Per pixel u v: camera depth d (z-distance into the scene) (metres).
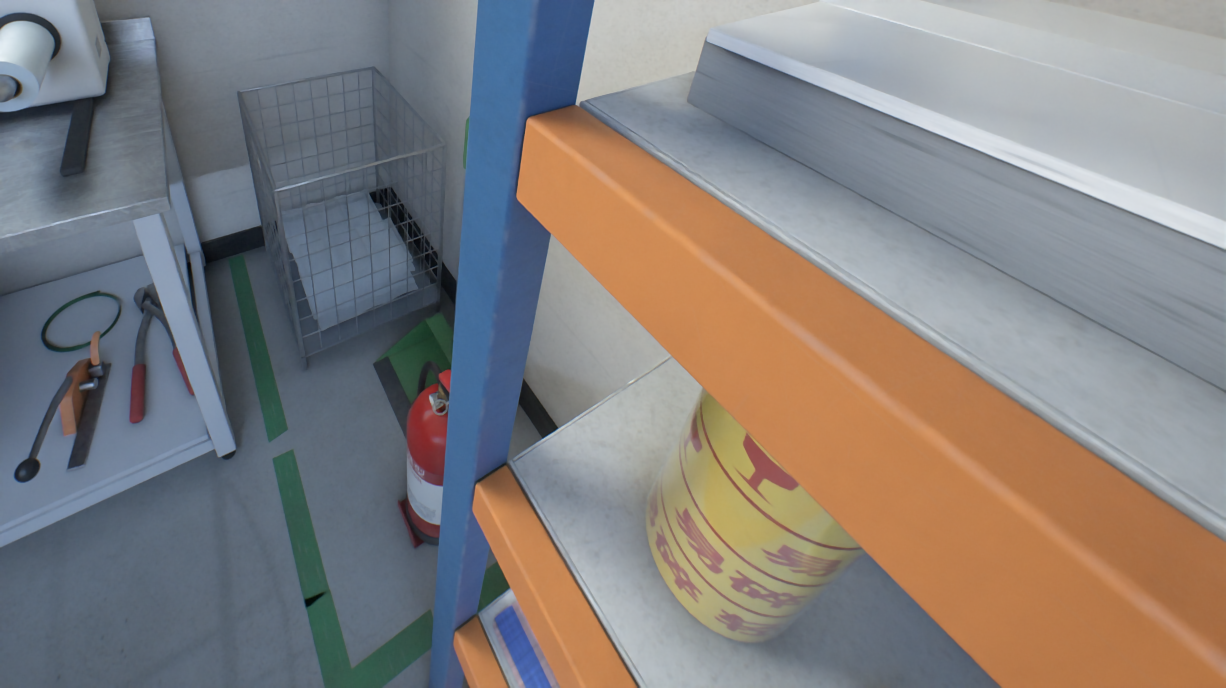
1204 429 0.110
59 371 1.155
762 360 0.142
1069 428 0.110
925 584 0.114
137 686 0.805
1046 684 0.097
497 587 0.951
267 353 1.360
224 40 1.357
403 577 0.957
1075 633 0.092
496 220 0.264
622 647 0.305
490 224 0.271
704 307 0.157
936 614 0.113
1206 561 0.088
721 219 0.169
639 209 0.175
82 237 1.388
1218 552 0.090
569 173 0.205
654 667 0.297
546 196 0.223
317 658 0.850
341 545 0.996
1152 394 0.117
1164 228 0.122
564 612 0.319
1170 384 0.119
